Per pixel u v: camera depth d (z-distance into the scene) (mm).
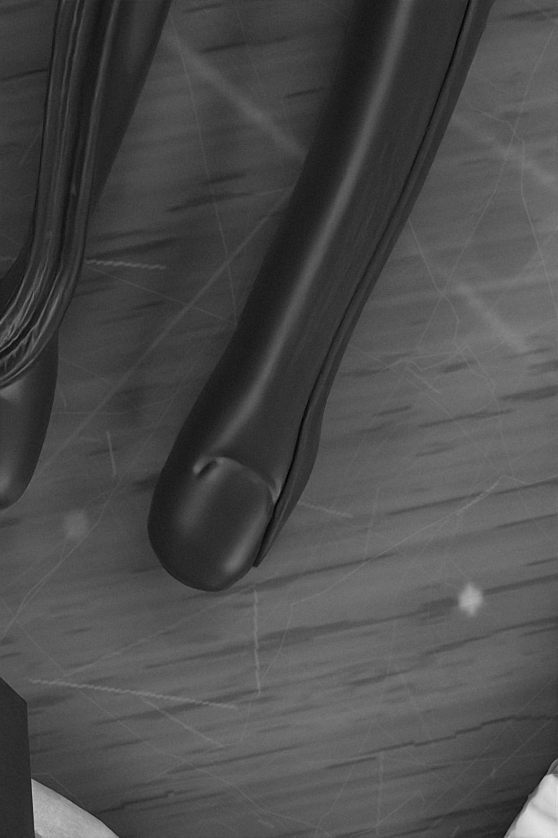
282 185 252
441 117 233
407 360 260
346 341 242
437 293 257
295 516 265
